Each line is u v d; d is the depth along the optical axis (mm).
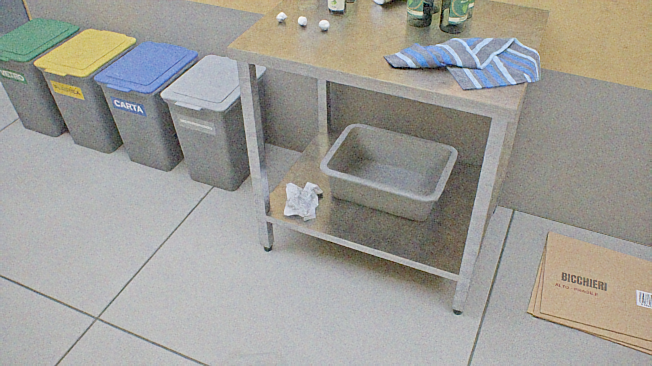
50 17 2747
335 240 1944
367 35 1636
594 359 1794
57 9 2692
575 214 2211
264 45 1596
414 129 2278
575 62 1848
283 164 2546
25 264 2113
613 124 1923
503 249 2156
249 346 1846
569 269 2043
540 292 1978
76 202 2369
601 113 1917
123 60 2380
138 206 2348
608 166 2027
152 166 2525
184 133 2278
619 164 2004
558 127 2015
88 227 2258
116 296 2003
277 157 2584
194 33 2437
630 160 1977
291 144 2610
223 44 2409
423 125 2248
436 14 1738
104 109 2477
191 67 2418
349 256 2134
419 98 1441
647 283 1990
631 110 1867
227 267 2099
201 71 2294
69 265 2109
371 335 1874
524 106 2020
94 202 2368
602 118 1926
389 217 2003
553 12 1780
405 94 1451
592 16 1738
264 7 2212
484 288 2015
